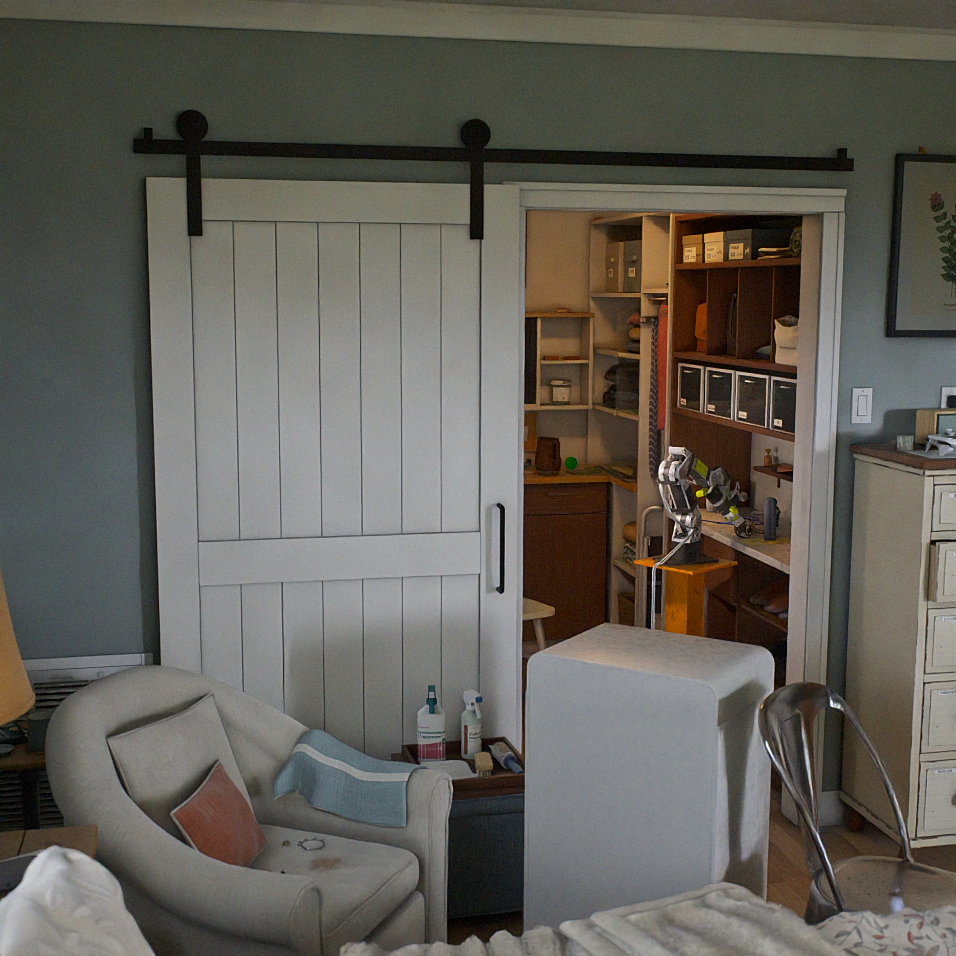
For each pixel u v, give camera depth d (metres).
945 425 4.151
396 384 3.897
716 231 5.544
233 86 3.732
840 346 4.242
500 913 3.814
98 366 3.755
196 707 3.327
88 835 2.679
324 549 3.907
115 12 3.624
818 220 4.181
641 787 3.222
